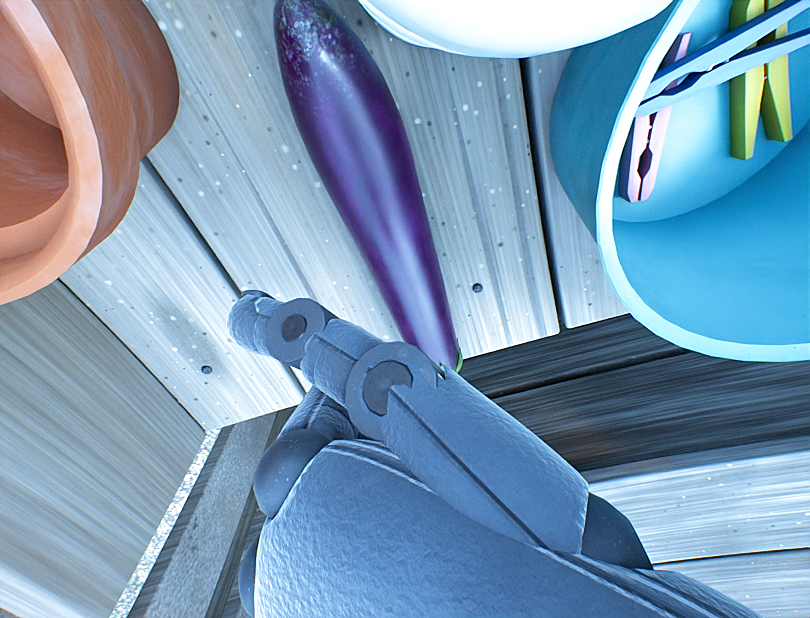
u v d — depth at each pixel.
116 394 0.269
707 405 0.424
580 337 0.548
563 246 0.262
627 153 0.224
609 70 0.148
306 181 0.235
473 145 0.228
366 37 0.202
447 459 0.077
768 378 0.431
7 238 0.150
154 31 0.188
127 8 0.170
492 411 0.087
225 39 0.201
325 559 0.075
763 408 0.408
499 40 0.056
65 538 0.225
